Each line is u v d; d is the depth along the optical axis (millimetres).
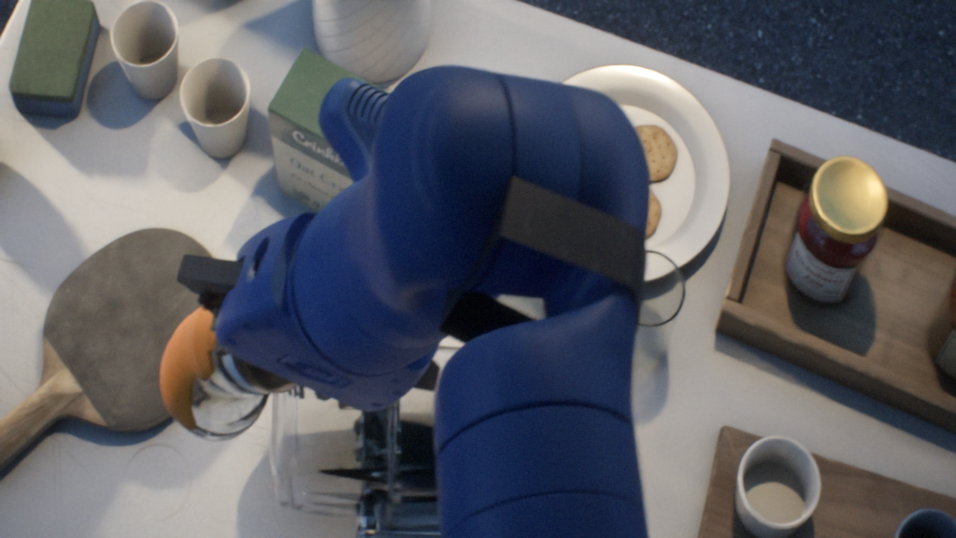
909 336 1315
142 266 1319
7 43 1418
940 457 1279
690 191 1368
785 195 1368
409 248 542
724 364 1308
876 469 1273
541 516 481
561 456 490
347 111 716
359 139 714
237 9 1439
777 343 1292
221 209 1354
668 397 1295
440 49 1427
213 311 822
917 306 1327
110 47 1419
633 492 501
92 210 1350
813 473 1218
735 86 1420
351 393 798
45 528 1232
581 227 533
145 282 1312
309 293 690
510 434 494
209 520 1240
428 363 743
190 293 1310
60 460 1256
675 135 1391
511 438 494
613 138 554
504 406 499
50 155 1371
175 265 1321
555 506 482
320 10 1355
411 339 652
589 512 484
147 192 1359
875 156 1395
